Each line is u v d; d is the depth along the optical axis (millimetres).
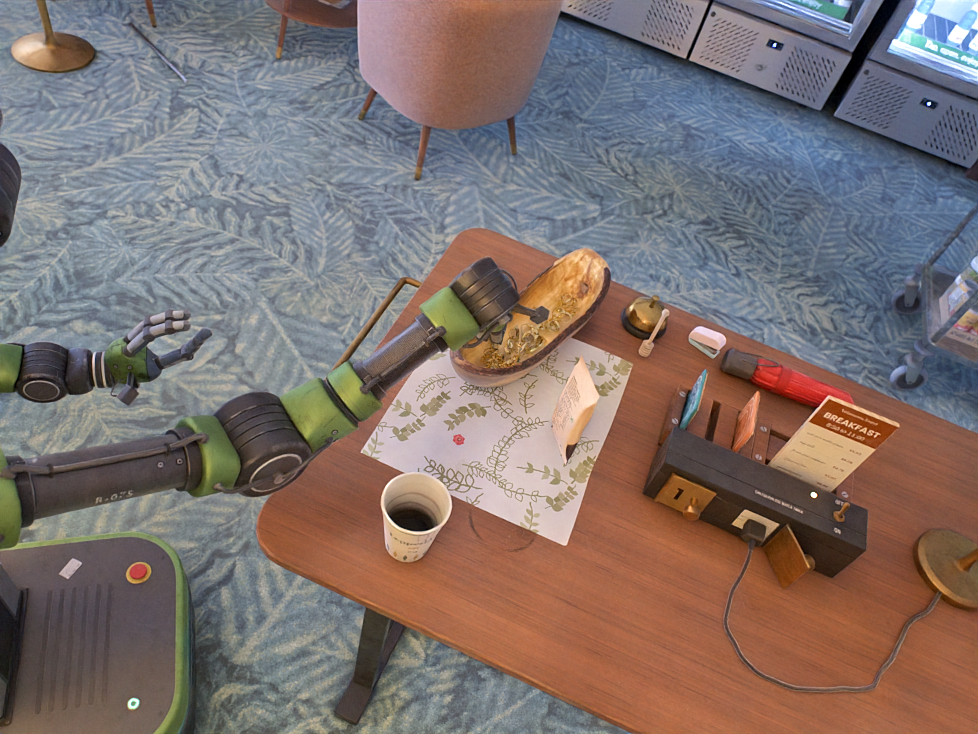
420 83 2722
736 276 3062
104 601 1520
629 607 1038
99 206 2583
